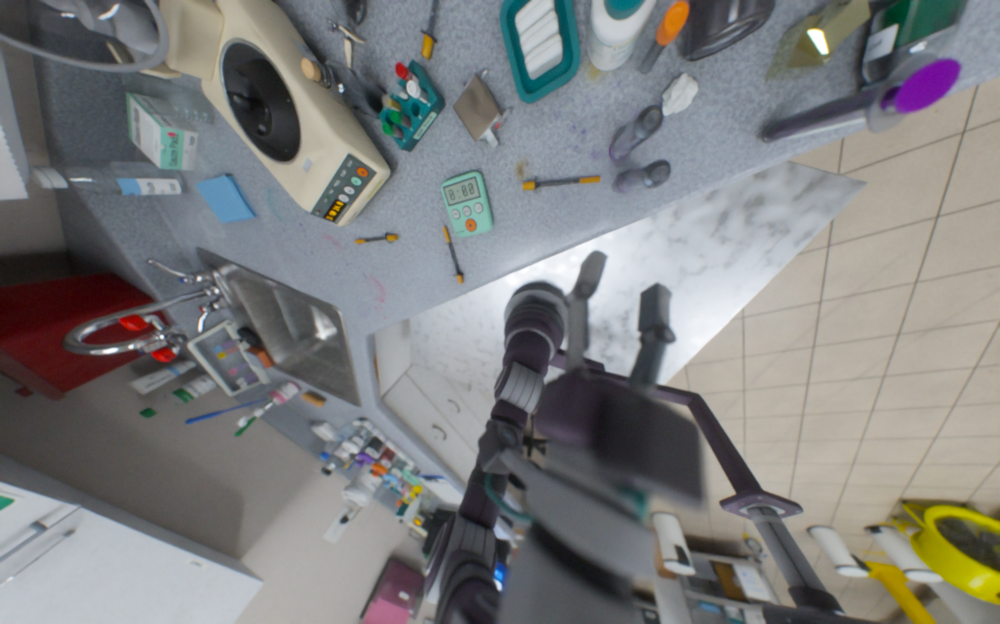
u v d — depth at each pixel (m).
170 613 0.528
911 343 1.015
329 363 0.900
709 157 0.245
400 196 0.358
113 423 0.656
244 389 0.863
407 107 0.270
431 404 1.080
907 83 0.121
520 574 0.067
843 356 1.122
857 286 0.956
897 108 0.127
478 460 0.251
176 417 0.759
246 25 0.218
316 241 0.454
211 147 0.396
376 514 1.225
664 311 0.127
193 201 0.482
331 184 0.296
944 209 0.771
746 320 1.150
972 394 1.059
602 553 0.058
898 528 1.666
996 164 0.688
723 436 0.329
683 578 2.569
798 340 1.137
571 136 0.265
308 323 0.883
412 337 0.706
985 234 0.775
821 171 0.298
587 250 0.432
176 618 0.533
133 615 0.488
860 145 0.746
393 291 0.475
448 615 0.112
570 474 0.073
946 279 0.868
